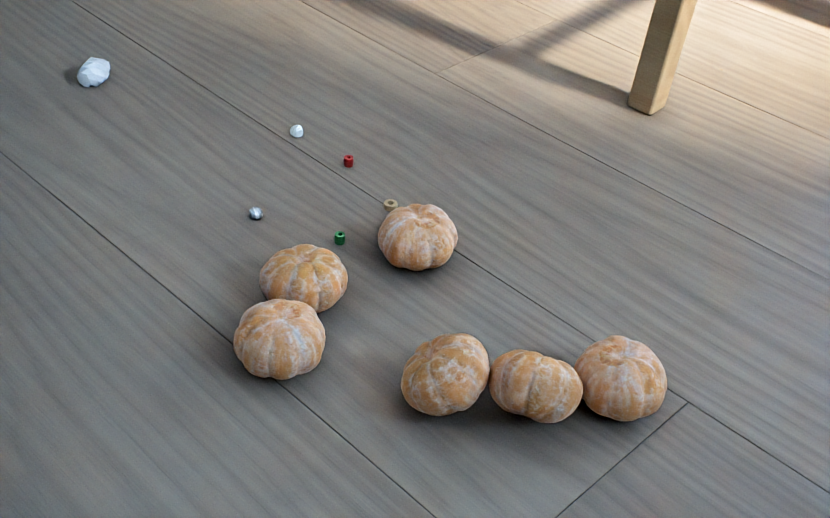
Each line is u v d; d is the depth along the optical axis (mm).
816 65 1072
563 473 629
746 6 1177
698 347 726
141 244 779
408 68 1022
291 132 908
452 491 613
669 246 817
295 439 638
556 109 976
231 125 918
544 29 1107
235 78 984
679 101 1000
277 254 722
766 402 688
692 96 1009
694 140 945
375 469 623
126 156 869
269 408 656
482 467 629
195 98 951
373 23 1094
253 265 767
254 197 835
